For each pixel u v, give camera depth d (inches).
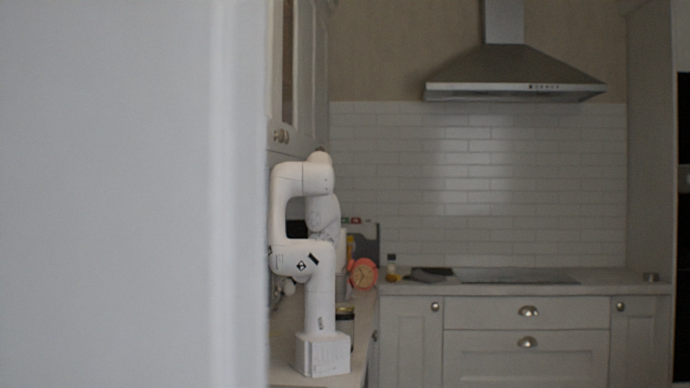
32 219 7.47
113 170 9.80
